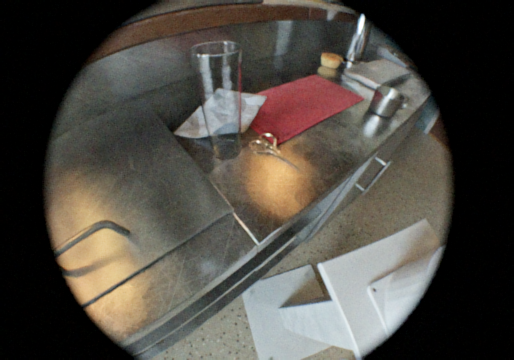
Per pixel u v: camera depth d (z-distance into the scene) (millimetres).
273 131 338
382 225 1189
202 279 188
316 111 385
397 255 228
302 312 516
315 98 422
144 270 191
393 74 529
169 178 263
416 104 452
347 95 441
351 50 583
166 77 459
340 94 441
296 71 533
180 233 213
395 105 356
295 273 1001
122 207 233
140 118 361
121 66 372
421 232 248
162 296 176
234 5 336
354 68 523
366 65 554
